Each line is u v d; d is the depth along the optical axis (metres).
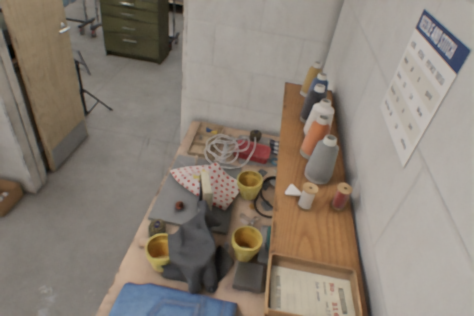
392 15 0.752
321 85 0.967
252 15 1.476
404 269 0.489
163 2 4.087
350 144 0.886
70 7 5.749
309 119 0.920
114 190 2.578
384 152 0.647
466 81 0.426
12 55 2.105
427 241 0.444
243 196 1.392
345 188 0.723
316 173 0.783
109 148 2.960
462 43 0.449
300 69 1.592
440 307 0.392
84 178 2.639
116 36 4.230
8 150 2.227
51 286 1.938
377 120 0.719
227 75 1.667
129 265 1.107
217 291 1.072
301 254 0.637
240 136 1.758
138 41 4.226
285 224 0.691
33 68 2.180
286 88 1.184
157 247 1.120
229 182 1.443
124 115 3.390
